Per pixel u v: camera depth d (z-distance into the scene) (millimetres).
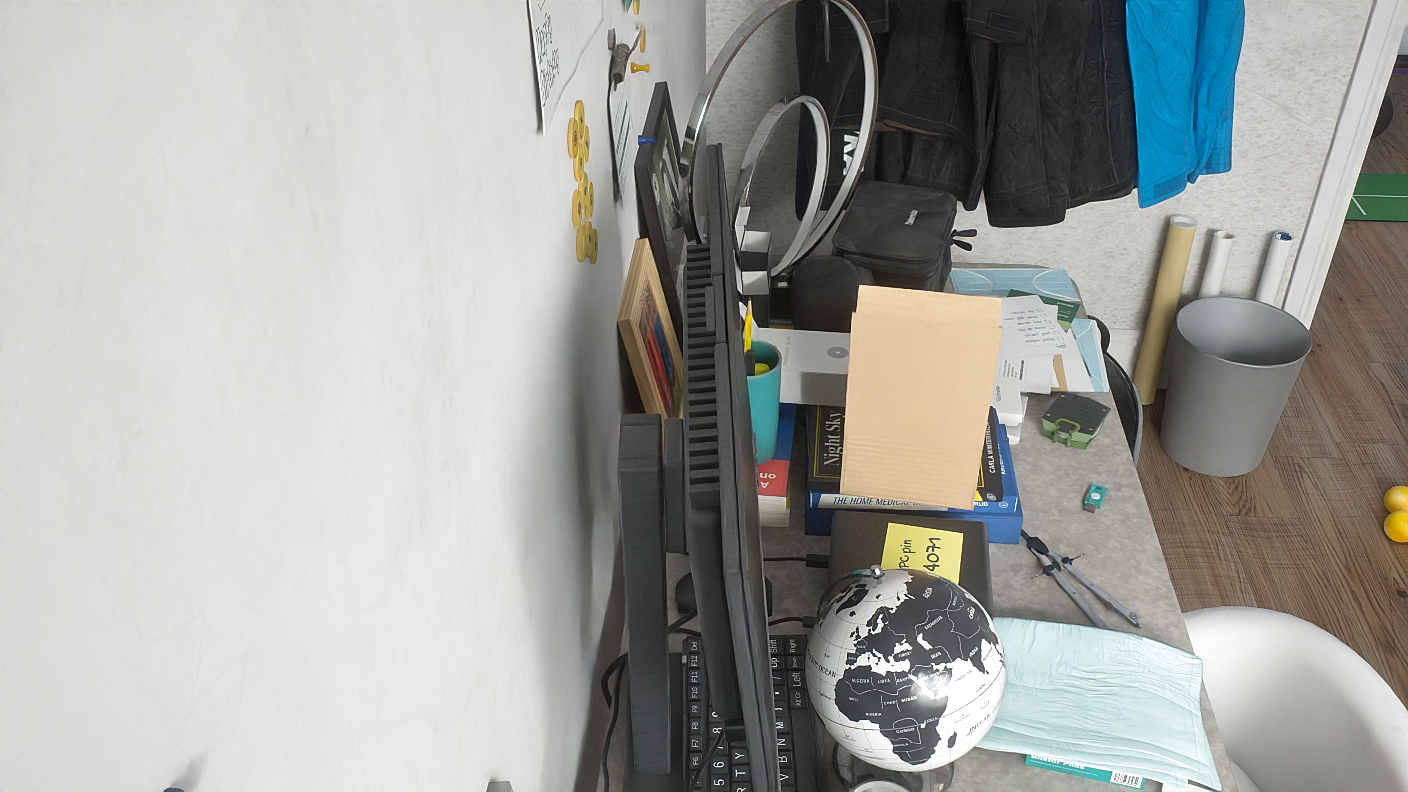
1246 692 1506
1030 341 1722
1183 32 2304
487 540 797
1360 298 3270
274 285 451
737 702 901
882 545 1298
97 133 332
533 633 961
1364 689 1361
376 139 555
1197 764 1155
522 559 909
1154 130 2378
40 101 306
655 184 1537
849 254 1712
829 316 1549
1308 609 2383
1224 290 2809
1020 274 1887
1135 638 1255
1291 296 2789
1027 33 2138
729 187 2751
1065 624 1263
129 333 352
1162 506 2621
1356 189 3749
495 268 791
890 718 1025
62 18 314
